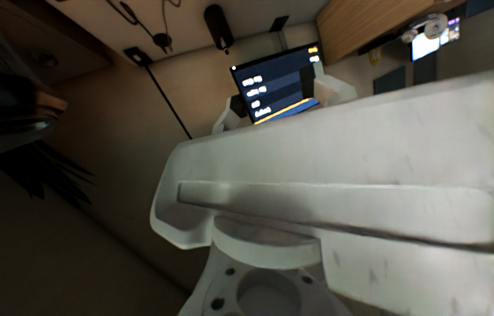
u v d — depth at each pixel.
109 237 0.552
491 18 0.925
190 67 0.552
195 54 0.548
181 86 0.554
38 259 0.350
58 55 0.332
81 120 0.461
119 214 0.567
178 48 0.483
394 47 1.025
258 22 0.531
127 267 0.558
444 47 1.232
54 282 0.356
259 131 0.065
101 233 0.532
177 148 0.103
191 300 0.055
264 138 0.062
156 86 0.523
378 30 0.479
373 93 1.038
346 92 0.056
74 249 0.433
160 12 0.327
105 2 0.256
